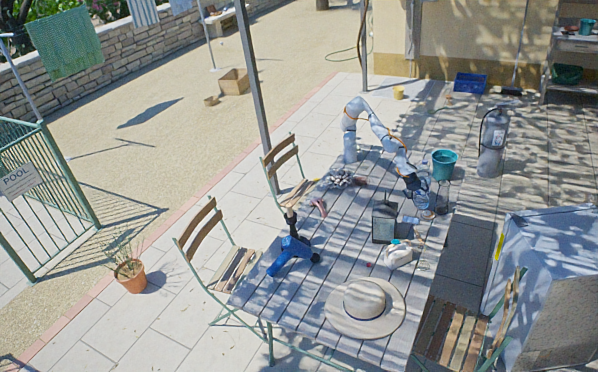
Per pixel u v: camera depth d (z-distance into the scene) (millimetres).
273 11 10762
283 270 1945
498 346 1434
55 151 3040
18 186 2838
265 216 3455
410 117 4672
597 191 3217
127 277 2787
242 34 2792
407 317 1646
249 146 4516
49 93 6150
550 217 1870
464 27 4934
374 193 2394
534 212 1912
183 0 5585
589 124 4118
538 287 1689
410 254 1867
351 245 2034
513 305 1506
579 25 4266
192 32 8737
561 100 4639
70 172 3193
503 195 3320
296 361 2306
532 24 4532
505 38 4772
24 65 5694
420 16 5097
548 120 4278
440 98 5018
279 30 8874
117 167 4488
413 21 5179
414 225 2102
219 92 6060
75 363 2432
